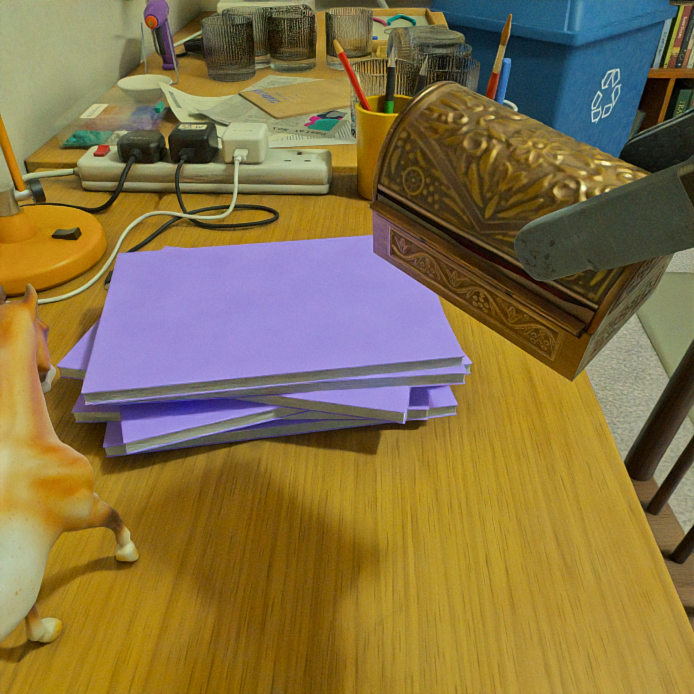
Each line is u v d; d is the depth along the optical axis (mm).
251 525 366
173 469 400
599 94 1794
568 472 397
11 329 259
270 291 462
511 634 314
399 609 324
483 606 326
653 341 1752
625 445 1446
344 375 397
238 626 318
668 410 706
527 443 417
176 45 1316
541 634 314
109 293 461
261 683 296
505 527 364
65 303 552
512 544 355
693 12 2243
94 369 391
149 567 345
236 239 646
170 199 723
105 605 327
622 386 1609
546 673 299
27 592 226
